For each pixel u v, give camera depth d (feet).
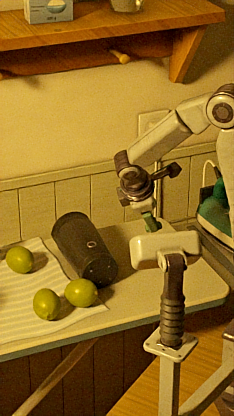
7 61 6.235
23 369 7.706
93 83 6.668
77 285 5.795
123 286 6.129
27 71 6.333
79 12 6.072
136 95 6.871
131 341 8.070
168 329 3.817
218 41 6.941
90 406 8.250
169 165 5.581
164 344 3.877
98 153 6.983
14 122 6.556
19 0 6.130
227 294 6.069
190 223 7.041
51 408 8.062
